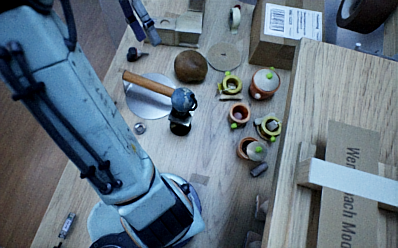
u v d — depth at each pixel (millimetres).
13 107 1558
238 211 627
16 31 156
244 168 661
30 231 1355
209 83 731
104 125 207
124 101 697
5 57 160
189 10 716
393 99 303
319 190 253
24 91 171
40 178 1441
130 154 240
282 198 259
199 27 701
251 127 698
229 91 687
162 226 302
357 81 307
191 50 687
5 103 1563
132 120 682
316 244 240
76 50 200
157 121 686
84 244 583
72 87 183
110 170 232
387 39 455
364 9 460
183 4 811
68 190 617
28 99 175
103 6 1256
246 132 692
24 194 1410
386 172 266
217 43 766
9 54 162
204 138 679
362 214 227
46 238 582
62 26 192
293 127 283
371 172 239
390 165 277
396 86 309
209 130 687
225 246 601
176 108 531
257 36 688
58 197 611
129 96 700
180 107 523
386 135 288
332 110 293
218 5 819
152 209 277
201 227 437
